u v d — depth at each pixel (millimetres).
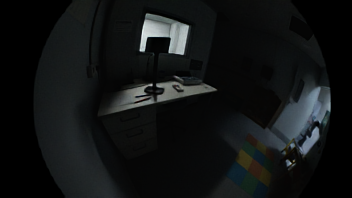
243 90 2237
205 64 1584
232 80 2465
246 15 860
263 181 499
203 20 983
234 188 560
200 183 667
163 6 582
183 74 1092
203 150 1073
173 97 671
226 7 942
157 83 884
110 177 252
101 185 132
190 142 1170
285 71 996
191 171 796
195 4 725
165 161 865
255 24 1015
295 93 798
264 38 1171
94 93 442
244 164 844
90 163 156
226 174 748
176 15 741
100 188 112
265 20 616
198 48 1274
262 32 1124
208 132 1388
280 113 1270
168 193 537
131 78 811
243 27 1512
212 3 966
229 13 1141
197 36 1124
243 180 627
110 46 556
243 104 2320
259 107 1818
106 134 540
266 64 1439
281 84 1198
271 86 1478
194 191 581
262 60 1501
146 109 571
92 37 242
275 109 1295
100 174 181
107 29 419
